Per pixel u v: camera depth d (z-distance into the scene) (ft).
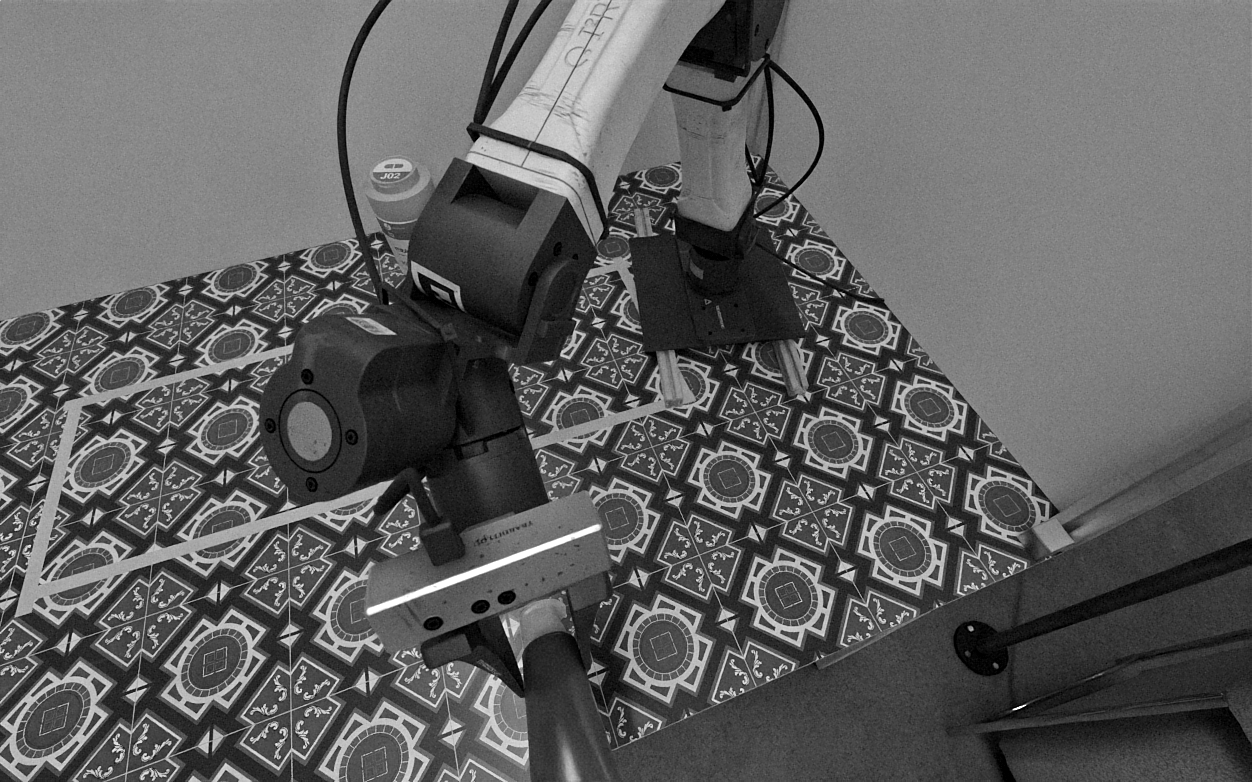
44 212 2.171
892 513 1.898
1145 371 1.505
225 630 1.709
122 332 2.388
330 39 2.060
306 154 2.340
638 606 1.736
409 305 0.842
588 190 0.900
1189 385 1.415
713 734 3.806
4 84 1.844
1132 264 1.459
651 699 1.593
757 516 1.897
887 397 2.162
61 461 2.041
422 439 0.789
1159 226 1.377
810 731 3.811
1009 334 1.877
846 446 2.044
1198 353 1.376
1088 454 1.732
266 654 1.670
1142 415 1.545
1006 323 1.876
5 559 1.840
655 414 2.130
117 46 1.868
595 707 1.056
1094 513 1.685
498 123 0.911
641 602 1.743
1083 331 1.634
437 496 0.937
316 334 0.710
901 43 1.950
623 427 2.099
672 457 2.026
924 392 2.174
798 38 2.467
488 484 0.915
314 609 1.741
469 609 0.702
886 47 2.018
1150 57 1.296
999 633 3.825
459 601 0.692
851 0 2.111
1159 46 1.274
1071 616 3.170
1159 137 1.324
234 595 1.768
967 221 1.905
